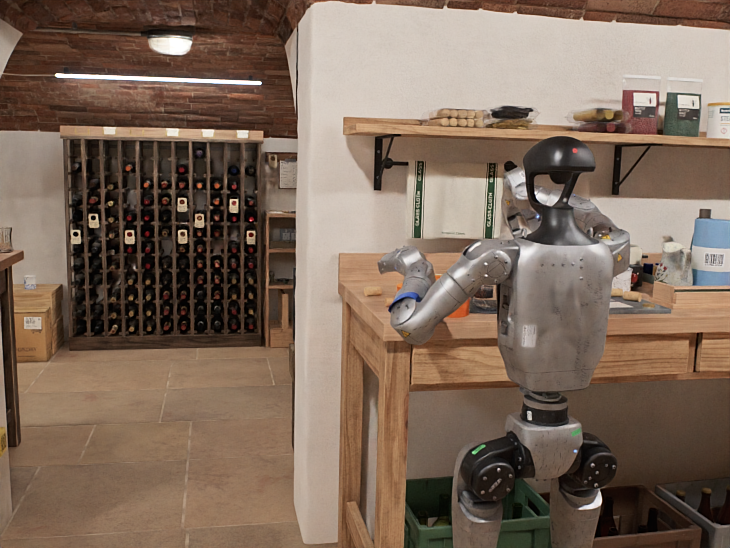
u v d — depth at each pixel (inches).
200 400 151.94
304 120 91.03
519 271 52.71
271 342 195.95
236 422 139.75
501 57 90.61
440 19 88.47
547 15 90.79
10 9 98.71
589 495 59.72
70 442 127.44
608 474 58.23
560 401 56.26
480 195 89.46
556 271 52.62
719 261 82.36
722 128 89.92
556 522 61.47
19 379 162.64
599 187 95.90
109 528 98.00
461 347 68.47
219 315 200.67
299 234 96.53
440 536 73.22
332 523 95.59
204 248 193.73
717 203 99.77
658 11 92.07
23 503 104.22
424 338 54.39
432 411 95.90
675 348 73.09
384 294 80.54
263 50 161.81
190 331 193.62
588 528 60.08
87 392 155.04
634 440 102.85
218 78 175.62
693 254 84.55
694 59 95.88
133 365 176.41
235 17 121.87
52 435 130.39
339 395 93.09
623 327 70.77
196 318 198.42
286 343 196.88
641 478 104.04
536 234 53.89
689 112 89.80
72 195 191.14
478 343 68.75
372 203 90.13
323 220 89.30
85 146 182.29
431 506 85.13
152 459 121.27
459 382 68.99
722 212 100.10
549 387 54.43
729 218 100.52
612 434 102.01
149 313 189.14
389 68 88.10
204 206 189.49
